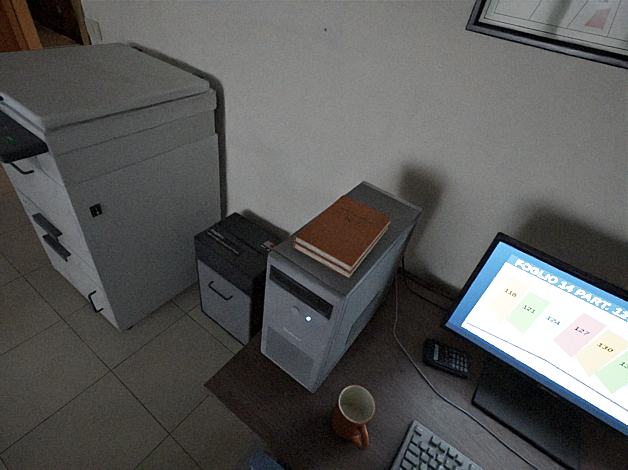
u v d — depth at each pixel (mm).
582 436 838
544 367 776
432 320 1041
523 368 810
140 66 1338
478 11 789
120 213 1272
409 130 1031
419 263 1235
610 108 746
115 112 1083
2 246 1942
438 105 950
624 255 856
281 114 1293
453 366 909
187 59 1456
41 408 1365
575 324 690
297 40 1111
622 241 844
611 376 697
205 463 1300
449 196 1053
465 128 936
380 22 939
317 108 1187
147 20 1491
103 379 1477
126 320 1563
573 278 652
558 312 699
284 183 1456
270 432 748
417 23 887
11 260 1878
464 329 859
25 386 1417
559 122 808
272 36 1159
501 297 759
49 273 1847
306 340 716
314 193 1381
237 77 1337
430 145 1015
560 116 802
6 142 934
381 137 1096
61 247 1430
